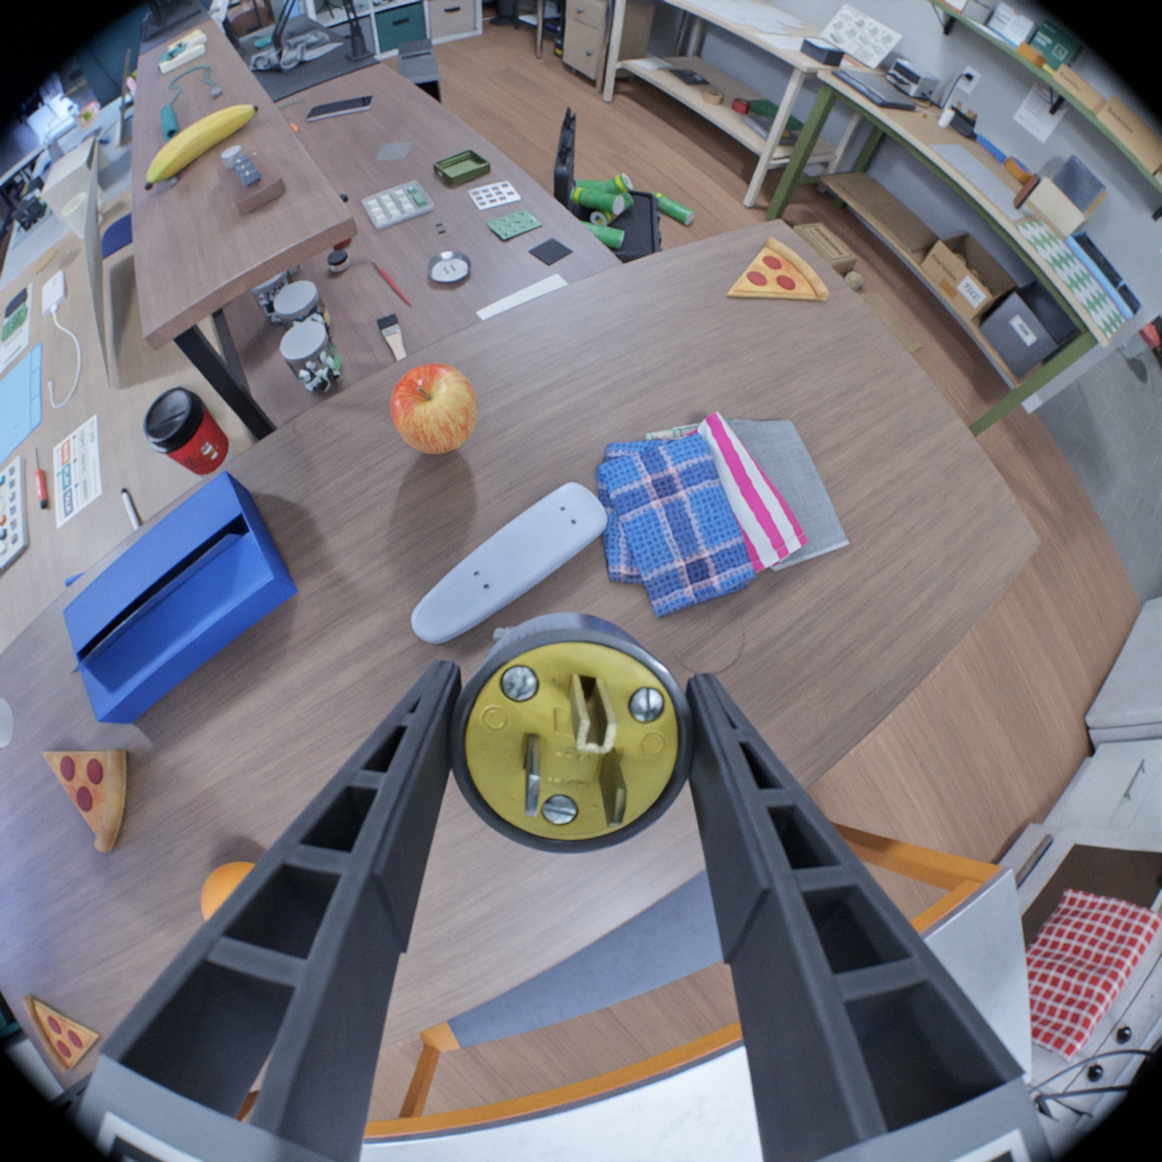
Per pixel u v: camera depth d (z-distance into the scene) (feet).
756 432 1.639
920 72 3.573
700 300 1.858
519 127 6.360
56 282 2.200
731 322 1.843
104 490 1.942
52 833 1.165
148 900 1.176
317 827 0.178
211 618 1.269
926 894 4.192
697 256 1.924
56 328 2.156
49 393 2.041
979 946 1.244
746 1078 1.114
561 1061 3.606
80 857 1.166
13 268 2.299
